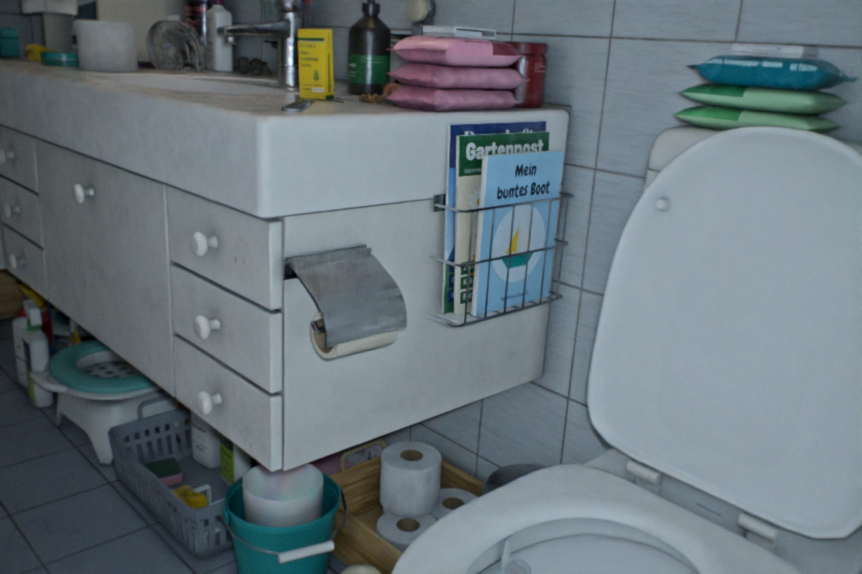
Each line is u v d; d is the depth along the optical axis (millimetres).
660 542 981
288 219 961
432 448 1518
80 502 1631
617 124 1218
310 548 1276
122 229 1289
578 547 1032
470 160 1125
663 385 1015
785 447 906
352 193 1012
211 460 1770
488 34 1162
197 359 1160
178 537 1508
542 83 1257
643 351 1033
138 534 1539
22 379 2127
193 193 1054
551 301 1261
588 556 1034
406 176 1067
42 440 1865
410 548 869
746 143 918
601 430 1075
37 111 1456
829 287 863
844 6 958
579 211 1298
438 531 896
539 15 1292
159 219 1178
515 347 1338
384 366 1137
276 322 992
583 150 1272
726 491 957
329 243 1013
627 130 1207
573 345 1353
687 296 985
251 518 1324
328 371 1067
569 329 1354
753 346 927
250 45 1946
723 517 996
